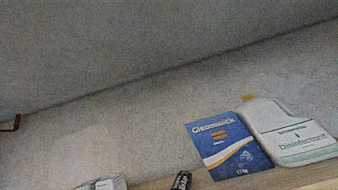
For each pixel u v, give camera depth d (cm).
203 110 59.1
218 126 39.6
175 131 57.0
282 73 60.2
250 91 59.1
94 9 32.0
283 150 31.4
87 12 32.2
